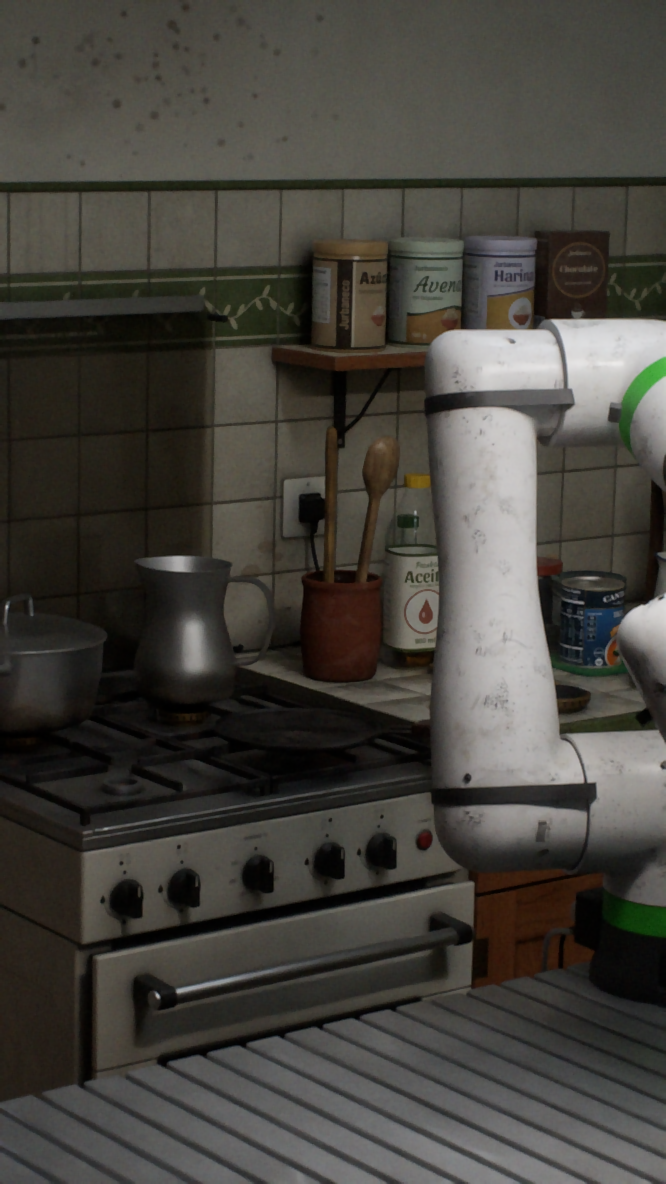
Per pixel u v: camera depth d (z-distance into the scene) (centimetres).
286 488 393.9
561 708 361.6
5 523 368.2
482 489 265.3
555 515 426.4
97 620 379.3
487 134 407.4
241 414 388.1
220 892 325.4
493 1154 231.4
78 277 368.8
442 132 402.4
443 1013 265.5
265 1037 329.2
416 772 342.1
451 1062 253.9
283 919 328.7
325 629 374.8
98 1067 315.6
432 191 401.8
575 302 411.3
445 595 267.5
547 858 265.6
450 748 264.7
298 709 357.5
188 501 385.1
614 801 264.4
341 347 382.4
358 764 338.2
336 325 382.1
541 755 264.2
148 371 377.8
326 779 340.5
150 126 372.6
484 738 262.9
